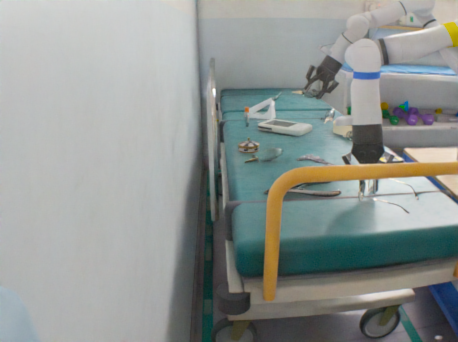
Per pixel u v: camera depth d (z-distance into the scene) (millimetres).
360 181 963
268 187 1044
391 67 2415
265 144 1411
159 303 661
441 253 800
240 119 1784
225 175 1401
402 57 905
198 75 2605
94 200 340
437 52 2755
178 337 900
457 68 1403
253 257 782
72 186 286
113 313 371
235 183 1083
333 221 851
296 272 800
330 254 786
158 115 752
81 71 311
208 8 2642
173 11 1052
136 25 541
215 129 1064
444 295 1229
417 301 1430
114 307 377
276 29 2697
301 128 1508
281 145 1396
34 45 219
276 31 2701
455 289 1248
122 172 450
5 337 95
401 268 818
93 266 324
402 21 2599
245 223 859
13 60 193
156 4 733
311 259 788
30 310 197
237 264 800
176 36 1134
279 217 692
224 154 1624
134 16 526
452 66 1414
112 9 406
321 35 2714
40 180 230
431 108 2891
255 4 2641
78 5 296
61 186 264
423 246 791
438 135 2961
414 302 1427
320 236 796
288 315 1150
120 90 449
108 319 351
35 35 220
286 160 1244
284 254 782
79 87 307
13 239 189
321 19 2679
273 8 2652
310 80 1532
